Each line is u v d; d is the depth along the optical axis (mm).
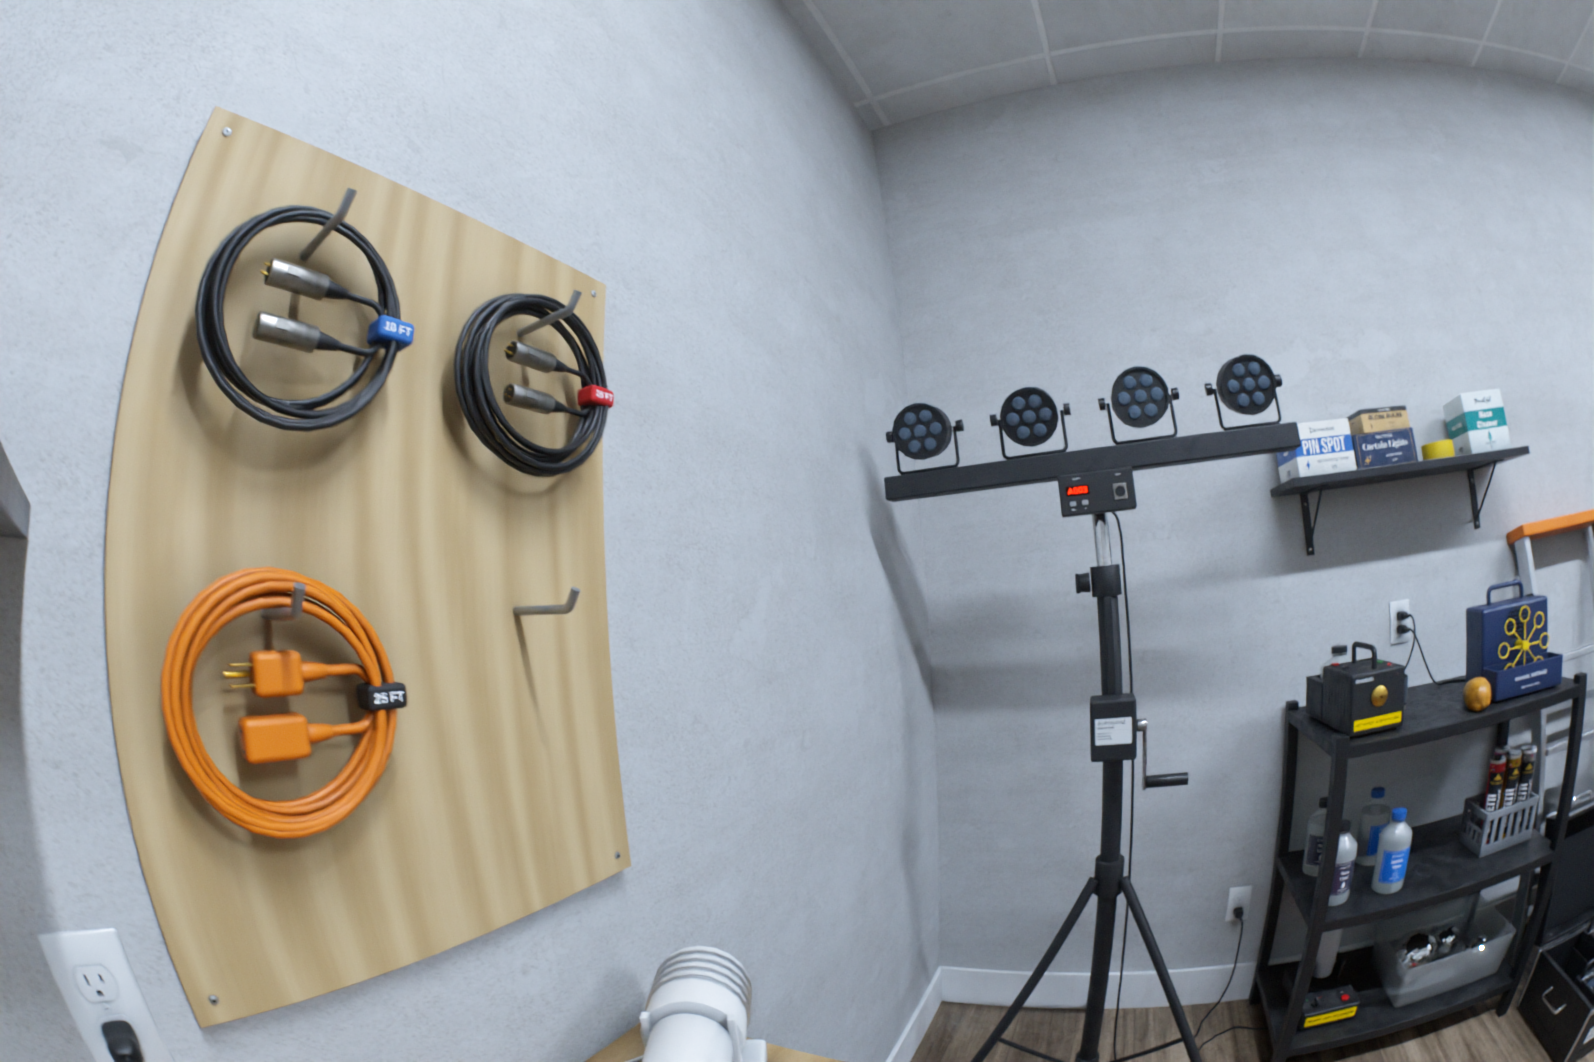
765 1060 456
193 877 221
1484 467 1022
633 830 632
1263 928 1203
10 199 123
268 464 328
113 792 197
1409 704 975
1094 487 1122
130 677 219
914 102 1828
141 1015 143
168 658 225
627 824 626
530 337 565
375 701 346
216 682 275
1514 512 959
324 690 347
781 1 1374
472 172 519
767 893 851
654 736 691
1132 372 1103
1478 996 524
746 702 876
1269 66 1327
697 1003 415
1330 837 874
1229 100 1408
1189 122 1476
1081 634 1573
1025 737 1612
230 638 289
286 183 326
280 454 337
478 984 409
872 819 1248
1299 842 1205
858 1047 1061
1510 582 816
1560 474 857
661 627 731
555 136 627
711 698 802
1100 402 1161
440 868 398
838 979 1019
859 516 1361
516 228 575
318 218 326
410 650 419
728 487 902
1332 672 1024
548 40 609
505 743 485
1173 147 1504
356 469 393
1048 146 1691
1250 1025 1041
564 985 492
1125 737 1020
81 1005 103
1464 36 776
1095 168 1621
